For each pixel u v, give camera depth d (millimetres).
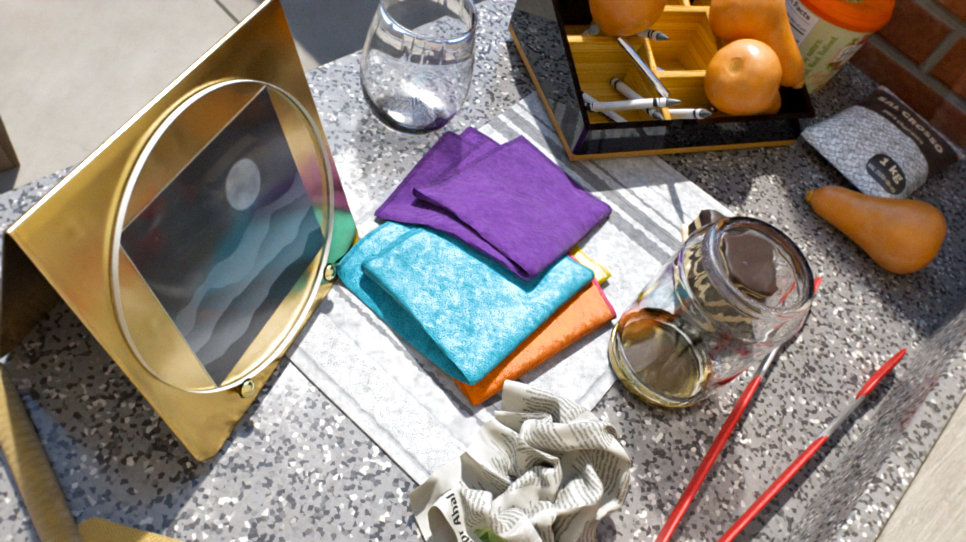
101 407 447
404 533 451
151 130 348
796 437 561
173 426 406
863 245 678
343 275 531
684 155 710
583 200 628
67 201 314
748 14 669
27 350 455
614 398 540
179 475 437
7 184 1497
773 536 510
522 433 467
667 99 646
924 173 745
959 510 388
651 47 740
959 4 786
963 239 745
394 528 451
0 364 429
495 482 466
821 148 743
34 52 1702
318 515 444
